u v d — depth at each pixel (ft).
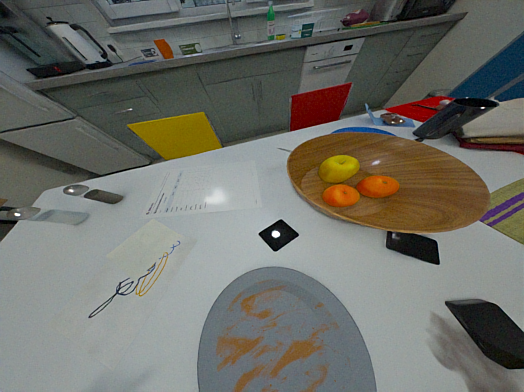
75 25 2.448
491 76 3.021
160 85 3.118
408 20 3.607
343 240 0.685
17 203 3.198
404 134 1.209
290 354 0.456
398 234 0.648
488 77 3.056
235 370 0.439
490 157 0.945
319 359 0.443
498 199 0.744
